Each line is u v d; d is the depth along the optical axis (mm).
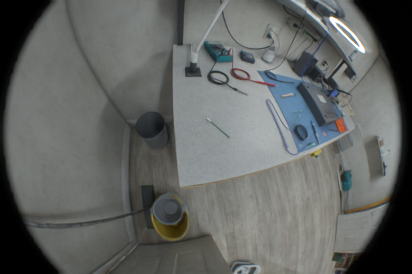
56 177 225
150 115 1029
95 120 610
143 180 1022
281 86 471
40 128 163
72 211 252
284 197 1075
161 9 354
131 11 310
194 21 452
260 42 588
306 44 534
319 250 612
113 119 868
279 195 1085
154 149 1173
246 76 457
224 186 1093
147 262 439
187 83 392
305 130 358
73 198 296
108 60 512
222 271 329
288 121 376
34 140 125
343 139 1403
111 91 741
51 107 226
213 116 343
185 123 323
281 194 1091
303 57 480
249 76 444
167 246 709
